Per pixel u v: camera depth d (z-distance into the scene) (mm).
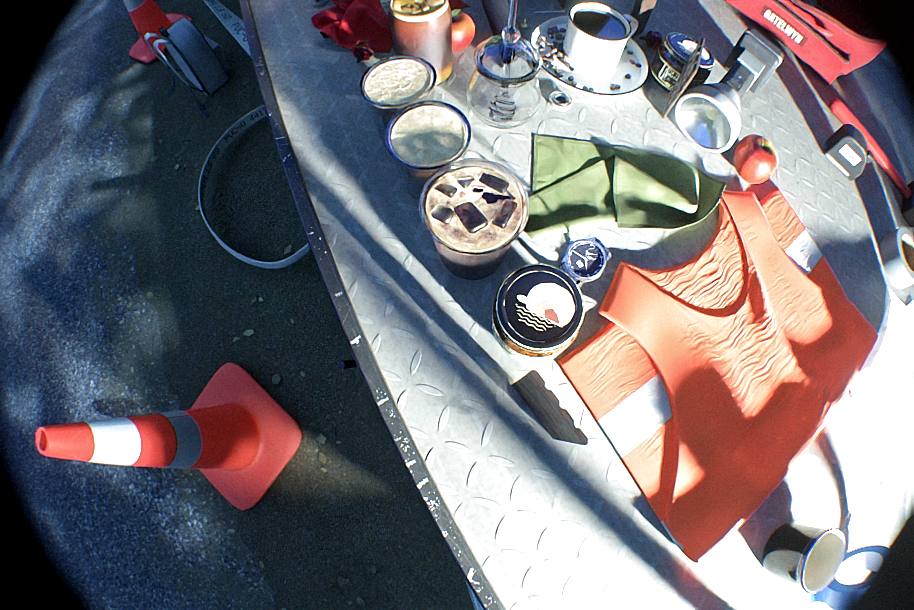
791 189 506
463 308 455
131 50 1865
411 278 463
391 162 502
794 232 482
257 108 1614
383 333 448
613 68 547
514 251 472
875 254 483
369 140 510
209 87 1701
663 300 445
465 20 503
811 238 483
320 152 507
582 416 426
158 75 1818
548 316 379
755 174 465
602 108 529
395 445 407
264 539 1240
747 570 370
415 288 461
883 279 472
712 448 401
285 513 1271
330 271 452
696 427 411
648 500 399
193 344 1419
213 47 1580
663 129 523
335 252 471
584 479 409
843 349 424
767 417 411
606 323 452
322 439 1339
